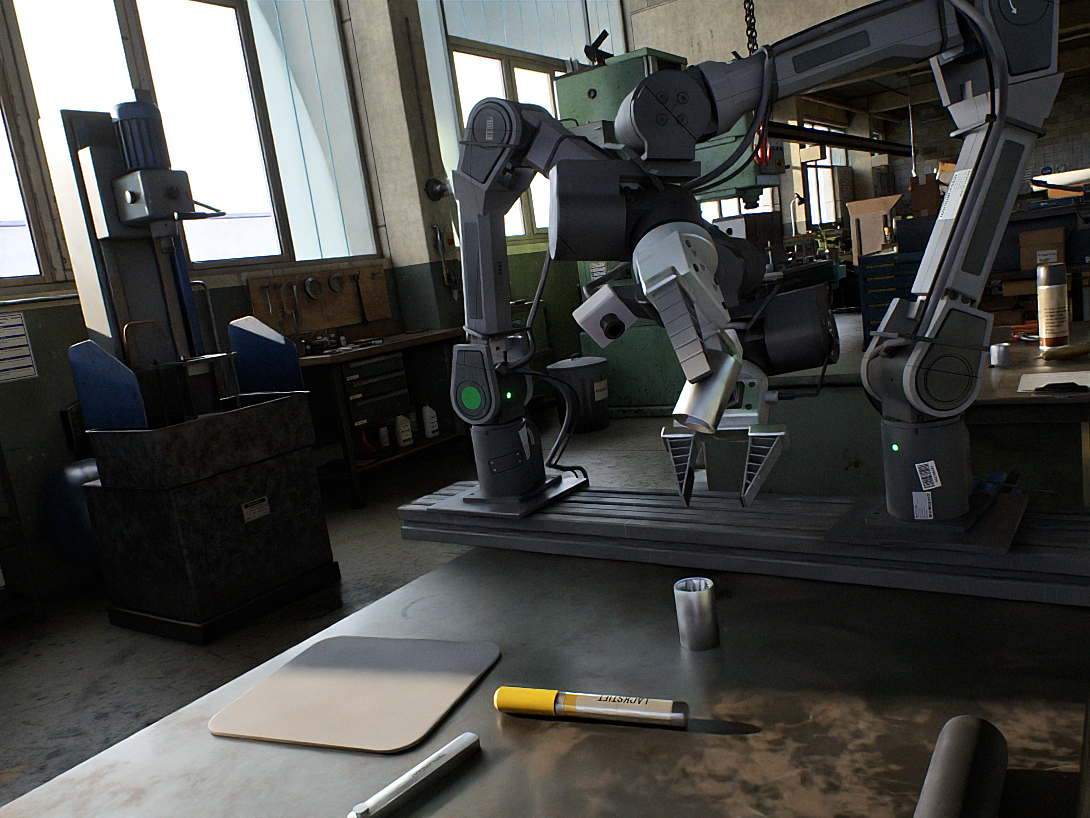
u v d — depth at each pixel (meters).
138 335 3.416
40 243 4.067
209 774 0.569
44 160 4.071
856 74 11.416
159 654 3.111
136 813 0.535
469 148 0.877
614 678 0.620
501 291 0.944
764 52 0.637
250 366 3.704
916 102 14.700
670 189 0.646
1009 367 1.996
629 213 0.636
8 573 3.864
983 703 0.523
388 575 3.616
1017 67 0.636
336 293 5.451
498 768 0.528
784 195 12.277
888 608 0.669
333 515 4.750
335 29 5.639
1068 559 0.622
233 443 3.227
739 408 0.748
